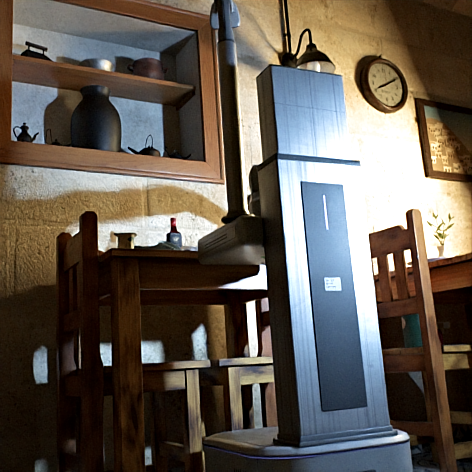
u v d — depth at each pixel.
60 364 1.928
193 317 2.347
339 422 1.406
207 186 2.506
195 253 1.801
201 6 2.699
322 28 3.018
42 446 1.994
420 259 2.112
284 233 1.461
